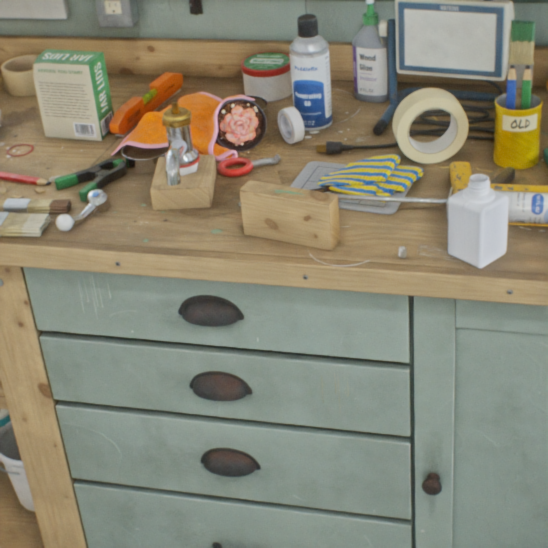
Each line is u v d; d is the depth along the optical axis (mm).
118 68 2168
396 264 1532
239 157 1810
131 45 2134
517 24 1643
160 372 1787
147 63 2147
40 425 1921
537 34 1955
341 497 1842
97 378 1828
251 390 1759
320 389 1726
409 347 1645
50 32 2185
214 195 1733
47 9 2140
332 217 1549
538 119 1699
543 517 1768
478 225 1466
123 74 2173
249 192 1580
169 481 1920
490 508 1785
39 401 1890
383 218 1636
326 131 1894
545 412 1654
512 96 1688
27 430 1936
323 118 1894
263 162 1797
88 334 1928
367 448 1770
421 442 1736
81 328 1776
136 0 2103
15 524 2199
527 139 1705
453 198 1486
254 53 2055
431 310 1596
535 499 1752
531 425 1674
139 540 2024
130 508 1983
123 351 1782
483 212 1455
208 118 1916
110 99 1940
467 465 1747
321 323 1656
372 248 1568
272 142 1874
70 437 1920
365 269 1526
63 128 1935
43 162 1874
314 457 1808
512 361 1618
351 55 2037
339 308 1633
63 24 2168
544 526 1778
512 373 1630
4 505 2247
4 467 2343
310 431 1786
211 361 1749
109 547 2055
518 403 1657
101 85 1902
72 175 1785
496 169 1736
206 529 1965
